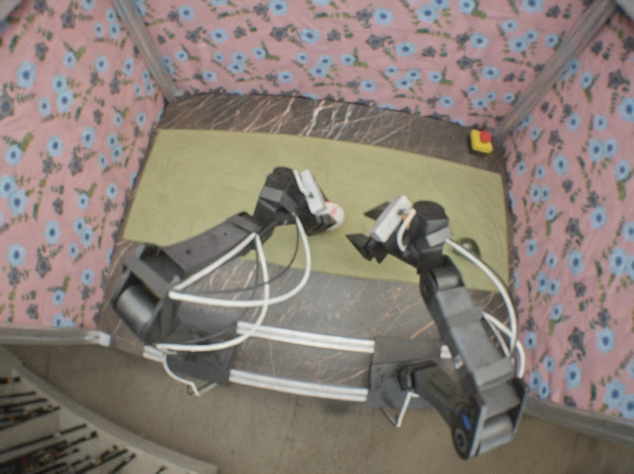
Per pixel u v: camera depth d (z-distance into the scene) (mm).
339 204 841
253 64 826
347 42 698
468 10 499
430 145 901
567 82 513
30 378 1291
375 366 674
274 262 796
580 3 335
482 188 857
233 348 689
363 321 751
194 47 752
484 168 879
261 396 1428
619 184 375
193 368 682
